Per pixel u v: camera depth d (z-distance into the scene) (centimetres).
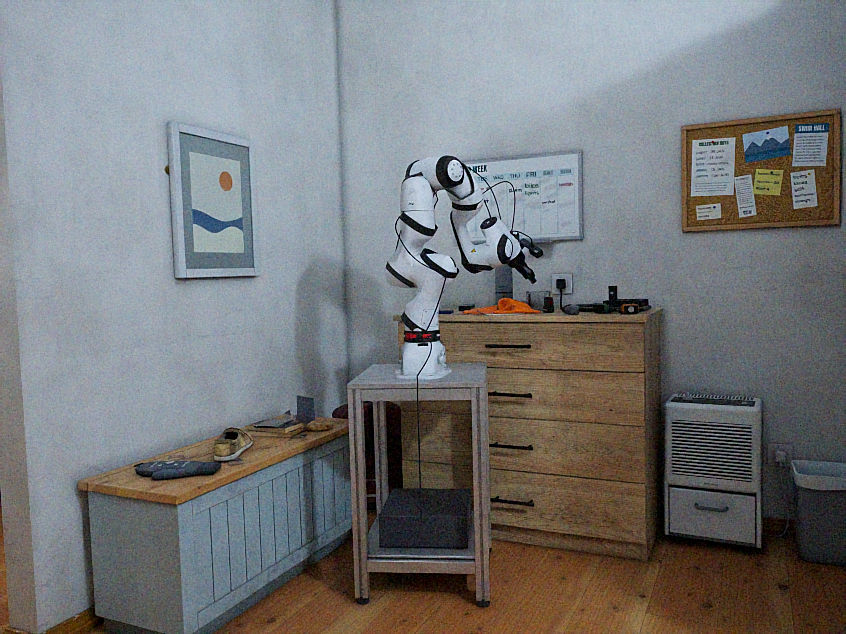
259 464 213.0
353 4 321.6
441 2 303.1
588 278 284.0
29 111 188.0
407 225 222.1
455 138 304.6
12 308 185.5
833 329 248.1
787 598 210.2
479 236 301.5
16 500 190.2
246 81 268.4
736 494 242.9
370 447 292.9
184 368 239.1
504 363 253.5
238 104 264.2
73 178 200.1
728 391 264.3
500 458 256.6
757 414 237.7
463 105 301.9
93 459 206.1
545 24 284.5
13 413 188.3
